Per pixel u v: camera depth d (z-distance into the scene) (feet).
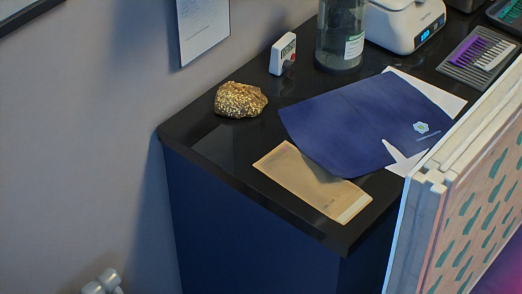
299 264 5.174
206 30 5.227
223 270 6.011
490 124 2.934
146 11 4.756
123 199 5.529
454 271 4.261
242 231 5.443
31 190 4.681
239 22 5.631
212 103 5.538
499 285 5.011
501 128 2.947
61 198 4.956
